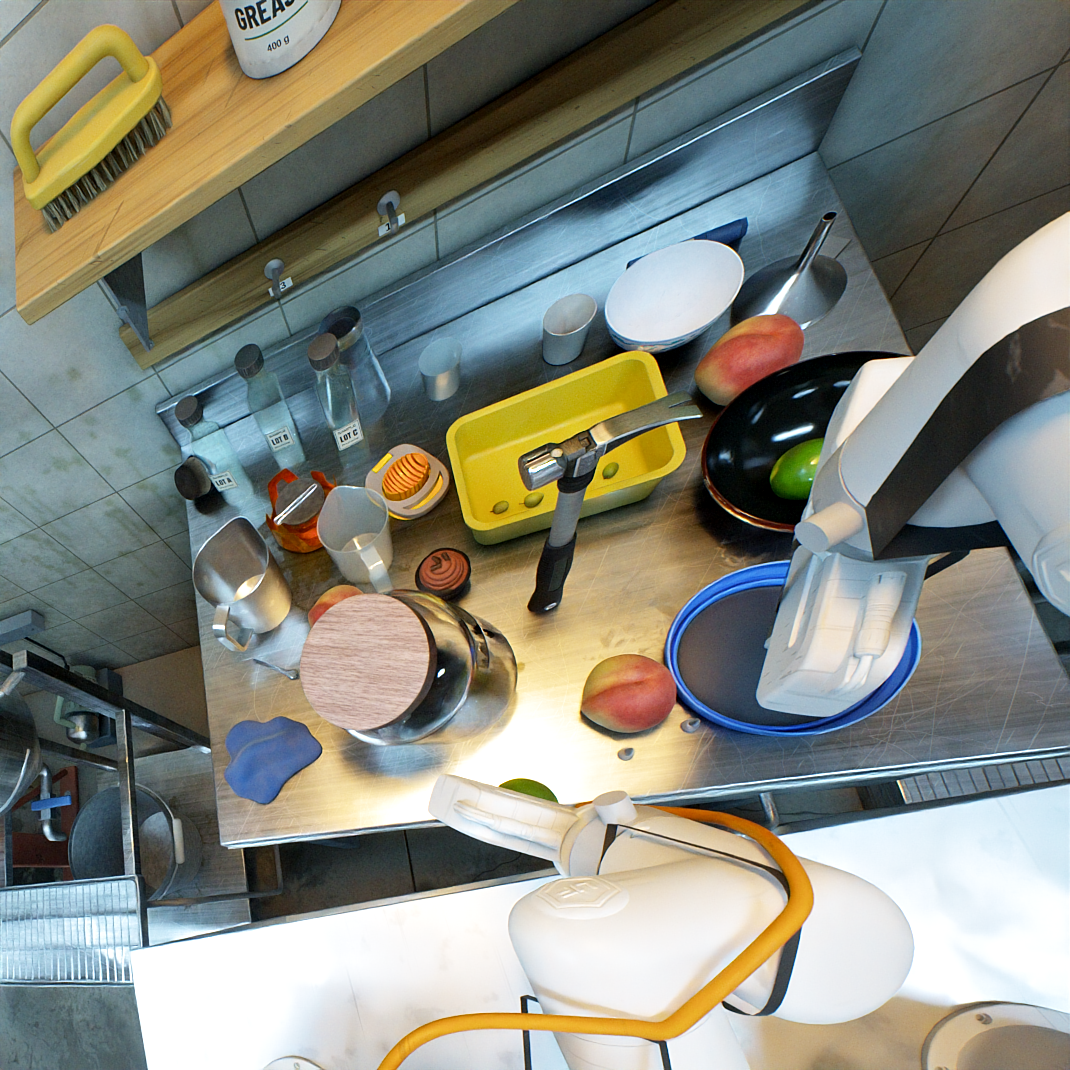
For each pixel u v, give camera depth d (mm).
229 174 500
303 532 869
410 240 756
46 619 1692
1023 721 526
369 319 836
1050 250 201
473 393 813
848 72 607
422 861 1511
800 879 257
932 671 558
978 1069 479
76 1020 1928
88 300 801
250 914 1457
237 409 976
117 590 1562
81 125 536
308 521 846
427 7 425
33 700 2267
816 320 643
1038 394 197
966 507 258
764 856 287
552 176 697
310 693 596
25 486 1148
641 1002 269
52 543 1336
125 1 536
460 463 738
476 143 645
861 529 294
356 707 561
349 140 649
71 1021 1937
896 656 305
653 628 669
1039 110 668
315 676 592
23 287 601
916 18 586
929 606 566
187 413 783
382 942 742
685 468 680
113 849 1580
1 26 545
